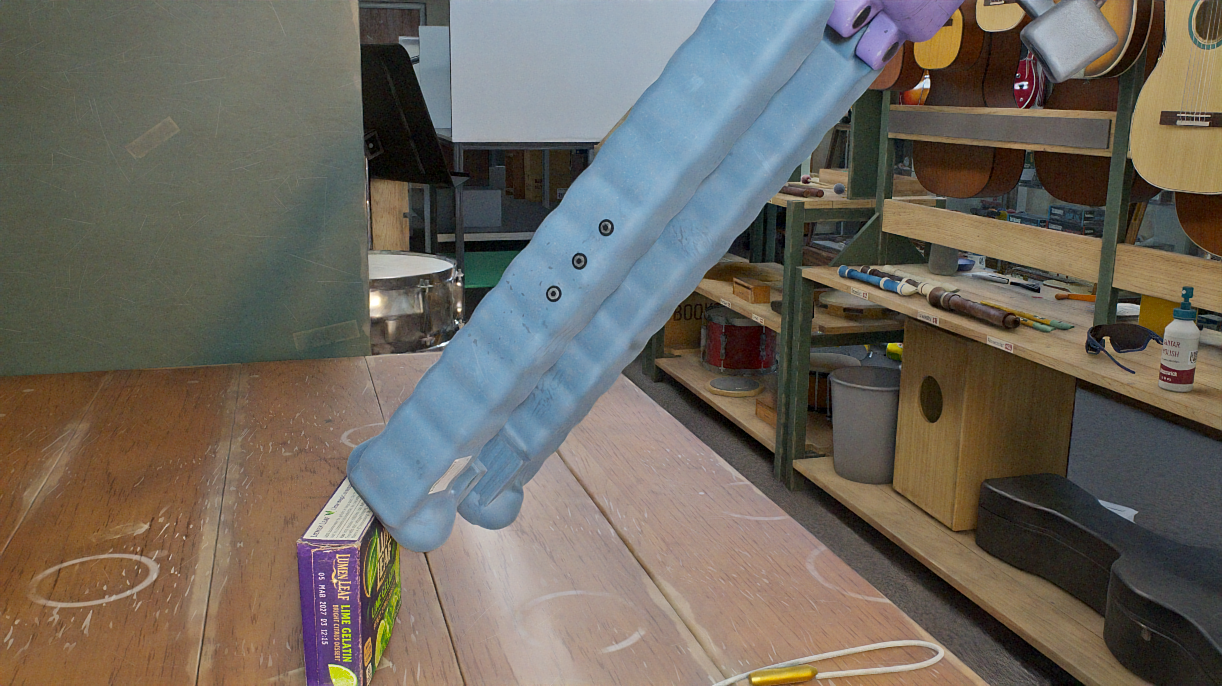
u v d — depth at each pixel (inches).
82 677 19.25
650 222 15.63
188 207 41.56
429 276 85.80
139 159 40.71
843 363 141.48
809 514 118.05
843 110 17.93
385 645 20.16
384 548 19.96
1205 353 82.05
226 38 40.68
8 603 21.94
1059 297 102.44
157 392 37.04
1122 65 81.11
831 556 24.65
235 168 41.75
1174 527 115.77
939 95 113.22
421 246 312.31
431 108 264.51
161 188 41.14
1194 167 72.98
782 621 21.60
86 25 39.26
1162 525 116.27
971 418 100.62
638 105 15.36
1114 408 159.51
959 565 96.52
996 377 100.35
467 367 16.57
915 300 101.56
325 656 18.55
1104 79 91.68
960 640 91.28
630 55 198.03
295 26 41.28
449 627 21.21
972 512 102.91
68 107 39.66
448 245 314.96
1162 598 76.32
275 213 42.52
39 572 23.34
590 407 20.01
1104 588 86.36
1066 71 14.88
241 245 42.41
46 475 29.10
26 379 38.45
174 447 31.47
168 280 41.91
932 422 112.96
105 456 30.64
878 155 122.29
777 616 21.81
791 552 24.84
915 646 20.69
